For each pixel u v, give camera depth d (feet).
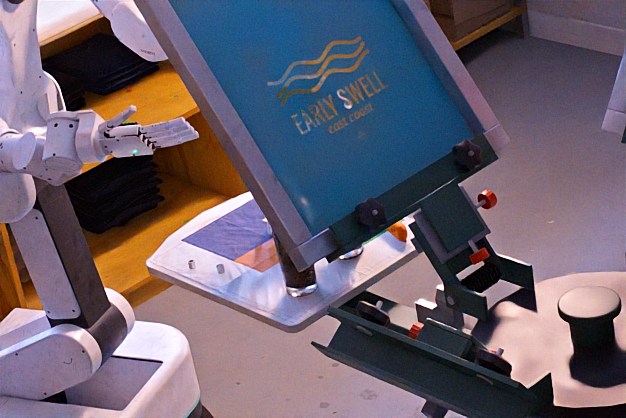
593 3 19.887
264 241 11.634
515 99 19.359
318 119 10.415
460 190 10.258
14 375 13.443
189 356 13.795
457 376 8.740
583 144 18.172
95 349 13.056
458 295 10.104
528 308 10.072
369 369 8.923
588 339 9.603
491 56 20.447
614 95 10.726
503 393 8.538
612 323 9.630
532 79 19.722
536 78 19.726
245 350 15.894
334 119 10.463
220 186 17.951
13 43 12.188
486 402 8.568
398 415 14.614
